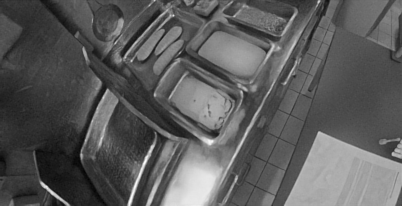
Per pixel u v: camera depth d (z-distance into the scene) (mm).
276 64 515
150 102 396
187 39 524
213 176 335
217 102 416
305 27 611
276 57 528
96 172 195
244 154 620
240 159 577
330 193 428
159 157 317
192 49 451
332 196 423
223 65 466
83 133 212
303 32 602
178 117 339
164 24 549
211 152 365
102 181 192
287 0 677
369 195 425
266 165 1108
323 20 1914
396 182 448
